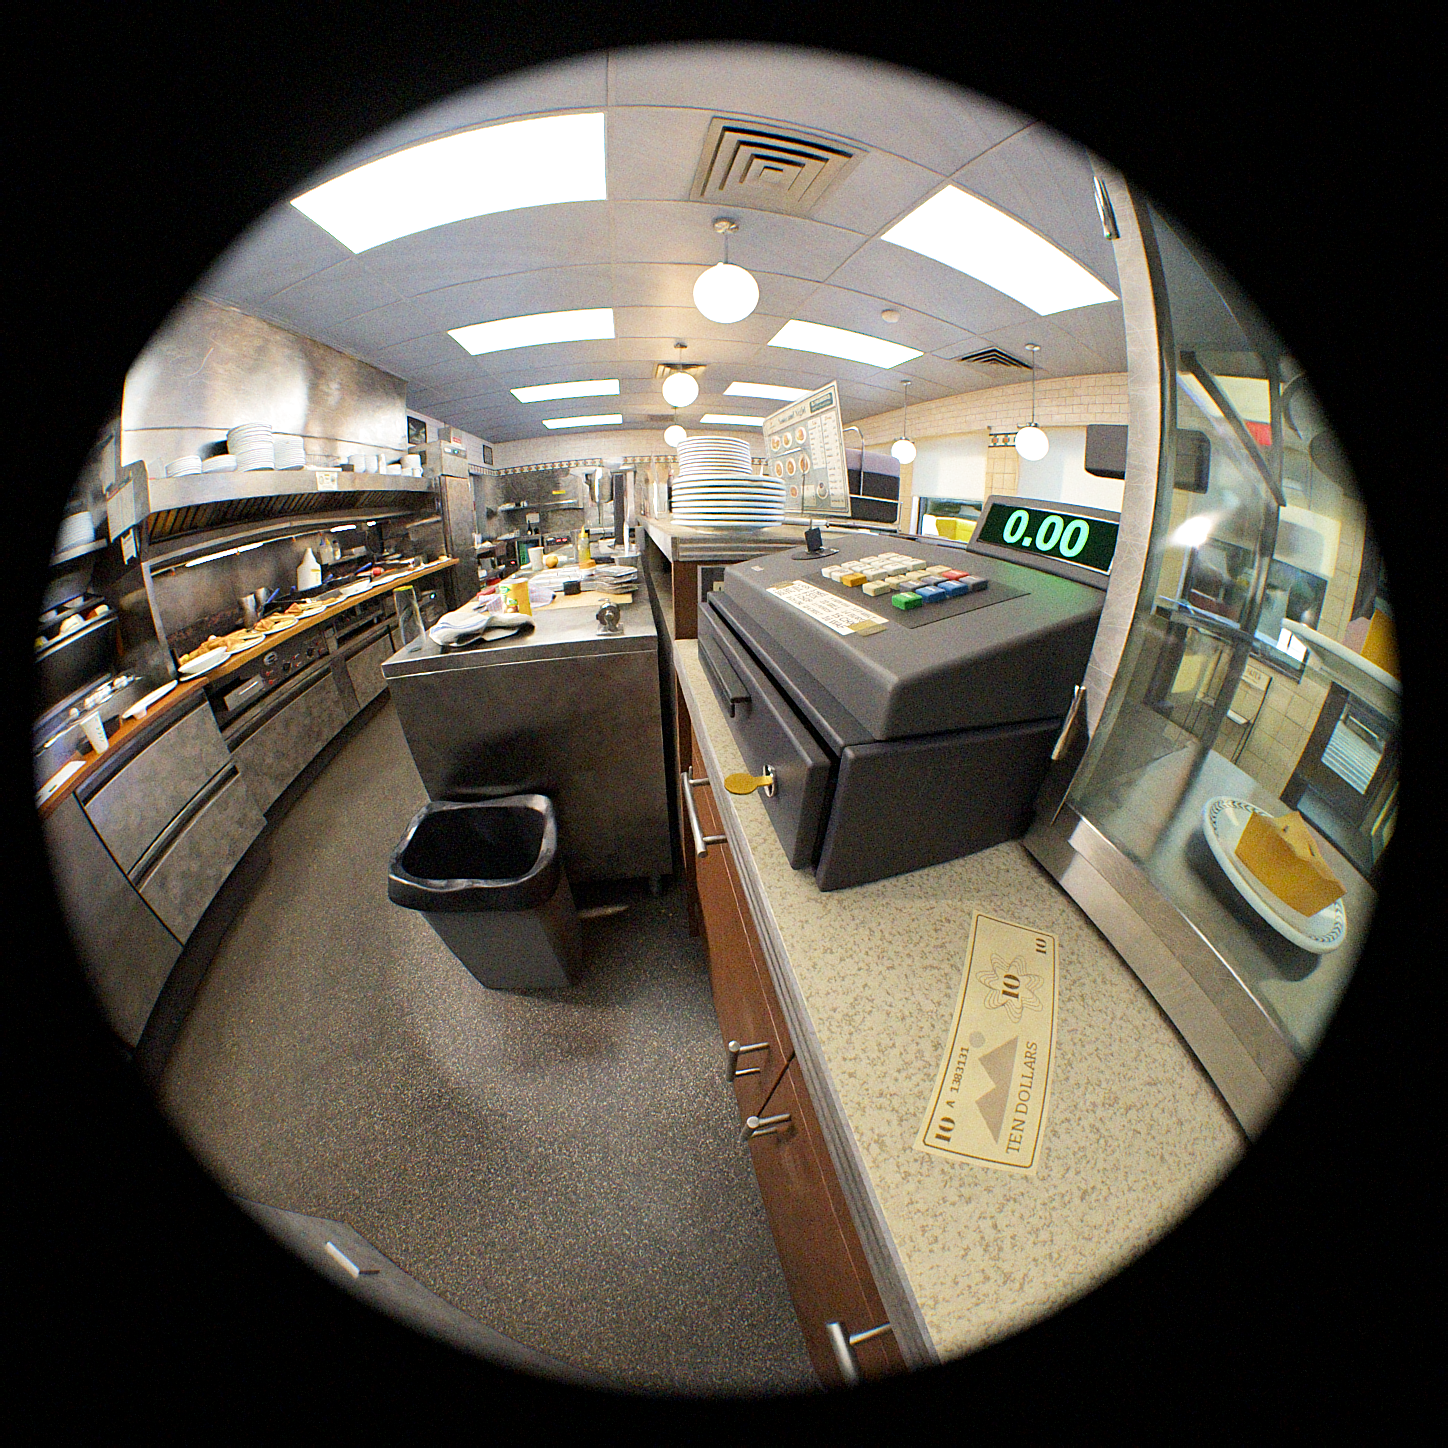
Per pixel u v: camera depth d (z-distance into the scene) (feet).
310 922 3.198
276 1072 1.590
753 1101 1.555
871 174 2.088
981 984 0.586
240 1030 1.718
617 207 3.028
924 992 0.595
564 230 3.392
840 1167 0.397
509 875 3.374
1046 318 4.244
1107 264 1.950
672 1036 2.888
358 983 2.766
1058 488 7.969
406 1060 2.259
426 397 9.582
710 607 1.684
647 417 18.043
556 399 13.268
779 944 0.715
